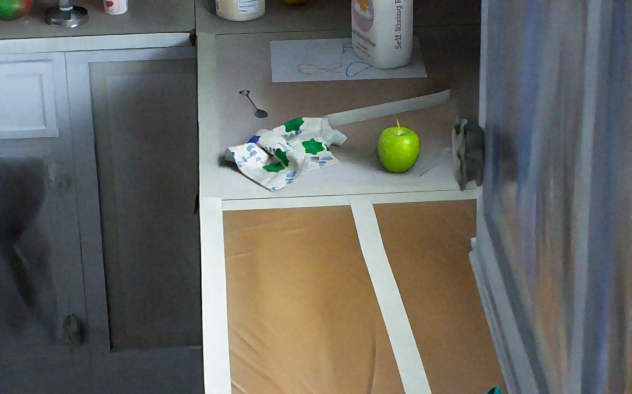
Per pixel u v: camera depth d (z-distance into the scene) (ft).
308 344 9.150
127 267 13.572
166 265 13.587
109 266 13.557
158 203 13.360
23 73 12.727
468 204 10.346
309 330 9.274
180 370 13.948
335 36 12.537
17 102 12.822
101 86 12.924
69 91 12.887
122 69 12.879
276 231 10.138
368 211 10.292
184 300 13.728
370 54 12.033
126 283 13.631
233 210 10.318
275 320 9.279
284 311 9.382
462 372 8.944
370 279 9.762
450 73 11.959
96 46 12.646
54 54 12.758
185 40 12.655
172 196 13.343
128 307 13.721
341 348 9.160
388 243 10.082
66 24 12.741
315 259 9.960
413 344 9.170
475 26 12.655
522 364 5.874
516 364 5.997
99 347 13.811
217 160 10.875
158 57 12.822
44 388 13.950
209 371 8.851
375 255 9.977
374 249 10.035
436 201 10.379
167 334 13.843
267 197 10.449
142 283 13.640
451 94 11.667
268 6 13.047
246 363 8.910
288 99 11.635
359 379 8.910
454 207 10.324
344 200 10.402
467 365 9.000
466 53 12.247
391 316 9.412
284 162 10.758
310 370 8.937
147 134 13.114
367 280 9.753
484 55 6.398
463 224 10.202
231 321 9.261
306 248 10.045
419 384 8.849
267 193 10.491
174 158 13.211
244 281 9.615
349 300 9.573
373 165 10.792
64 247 13.421
